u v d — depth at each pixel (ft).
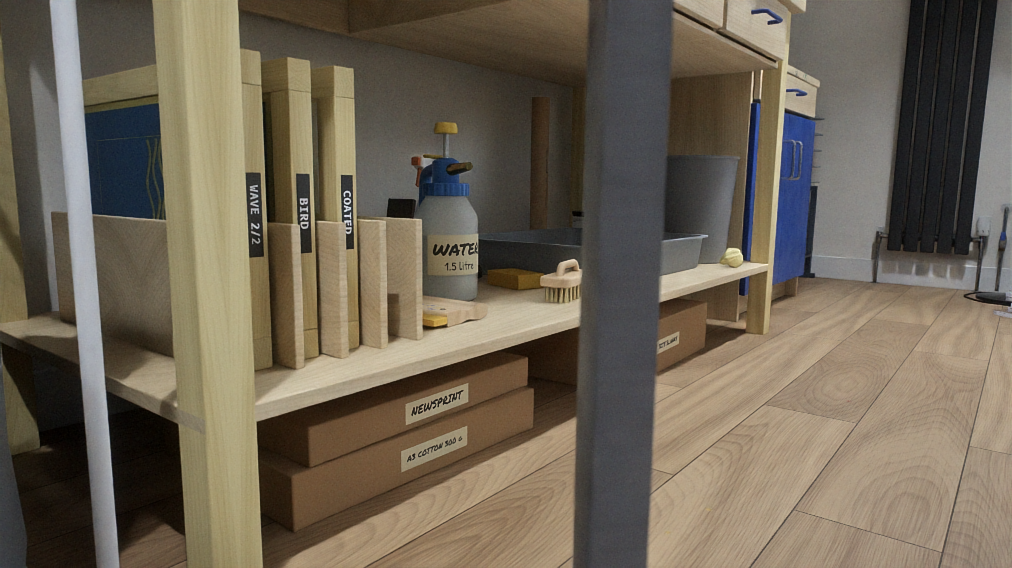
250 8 4.064
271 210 2.885
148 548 2.436
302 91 2.436
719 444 3.489
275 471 2.594
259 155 2.324
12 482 1.799
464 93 5.956
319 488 2.622
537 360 4.638
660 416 3.907
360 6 4.548
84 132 1.567
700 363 5.103
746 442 3.521
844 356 5.368
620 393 0.775
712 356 5.320
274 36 4.442
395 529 2.590
